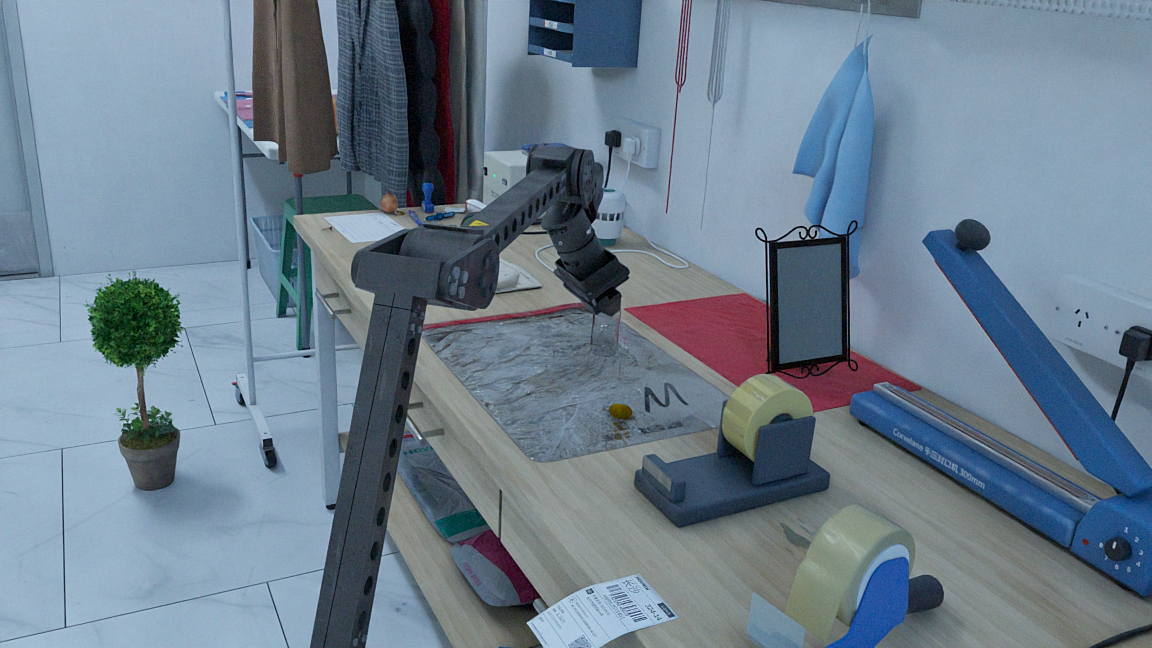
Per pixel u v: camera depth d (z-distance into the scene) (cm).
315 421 281.8
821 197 154.7
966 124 135.7
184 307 360.8
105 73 368.1
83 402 284.1
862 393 132.6
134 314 223.7
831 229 150.0
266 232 399.5
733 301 177.3
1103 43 116.0
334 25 401.8
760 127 177.2
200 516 232.3
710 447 123.7
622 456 120.2
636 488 113.1
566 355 149.2
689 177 199.9
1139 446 117.8
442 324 157.6
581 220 124.1
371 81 246.1
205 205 402.5
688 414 132.3
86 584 205.3
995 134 131.6
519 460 117.7
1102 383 121.4
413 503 207.2
